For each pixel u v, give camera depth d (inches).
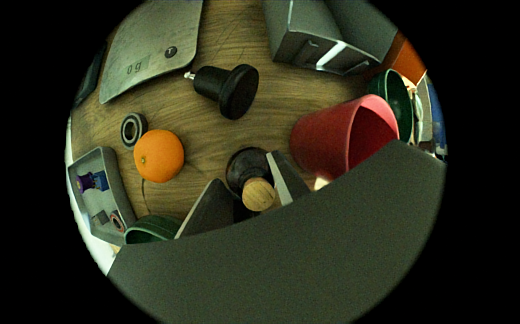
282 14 2.91
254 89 4.99
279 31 3.66
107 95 3.80
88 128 4.38
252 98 5.37
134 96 4.91
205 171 6.01
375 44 3.34
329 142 3.08
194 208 2.17
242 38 5.17
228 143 5.94
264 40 5.30
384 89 3.55
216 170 6.06
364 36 3.73
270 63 5.56
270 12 3.88
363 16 2.84
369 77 5.63
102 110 4.52
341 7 3.78
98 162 4.84
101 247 16.77
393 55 3.06
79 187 3.26
